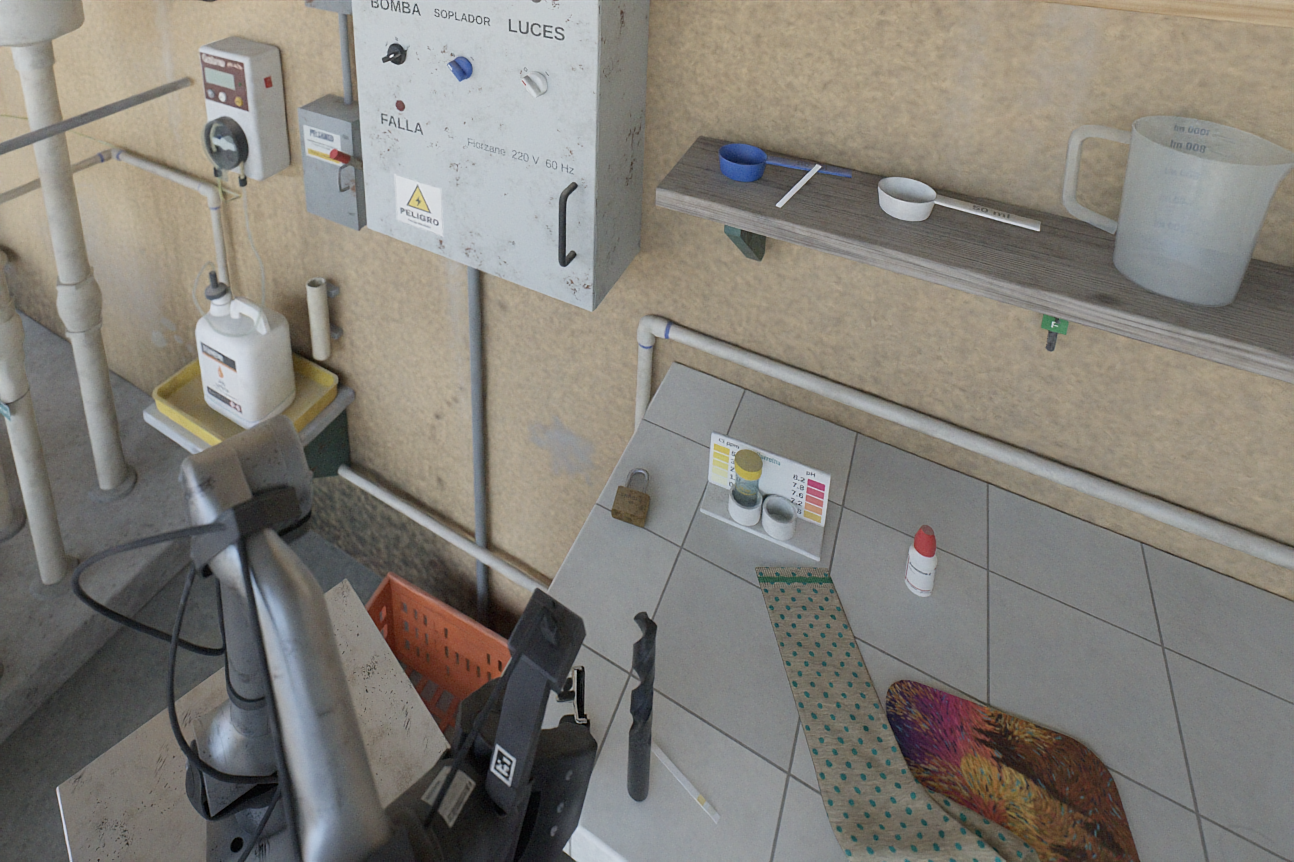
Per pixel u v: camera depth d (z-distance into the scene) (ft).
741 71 3.225
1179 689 2.349
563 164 3.158
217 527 1.491
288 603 1.419
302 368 5.340
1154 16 2.445
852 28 2.946
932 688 2.351
